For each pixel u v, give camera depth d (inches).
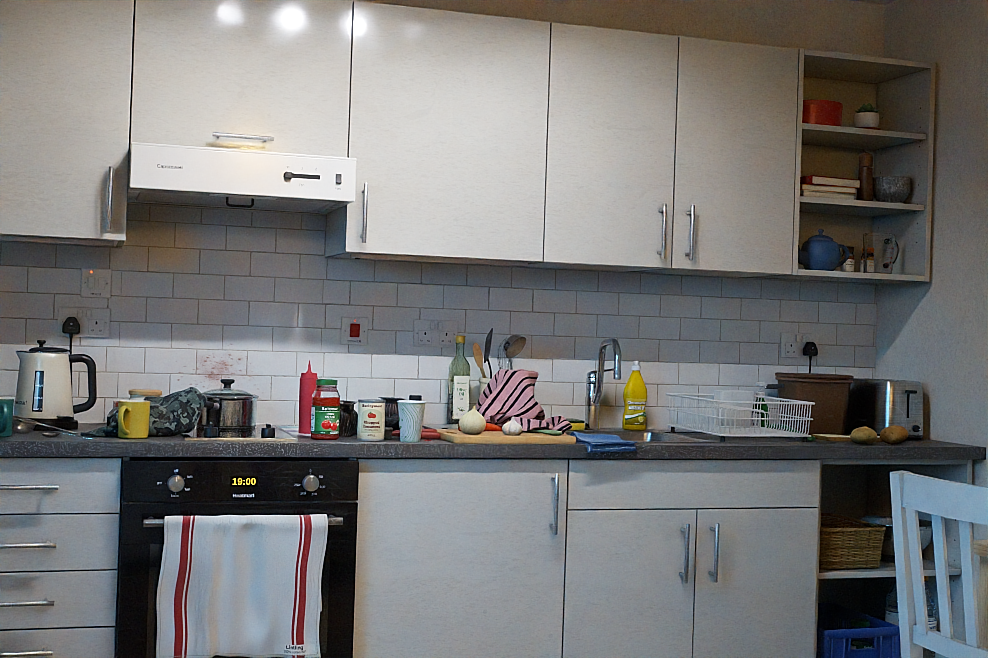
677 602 150.23
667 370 175.26
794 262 166.54
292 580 132.38
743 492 152.71
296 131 147.55
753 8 179.28
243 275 158.45
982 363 163.14
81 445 129.92
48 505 129.76
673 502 150.04
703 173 162.68
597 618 147.29
